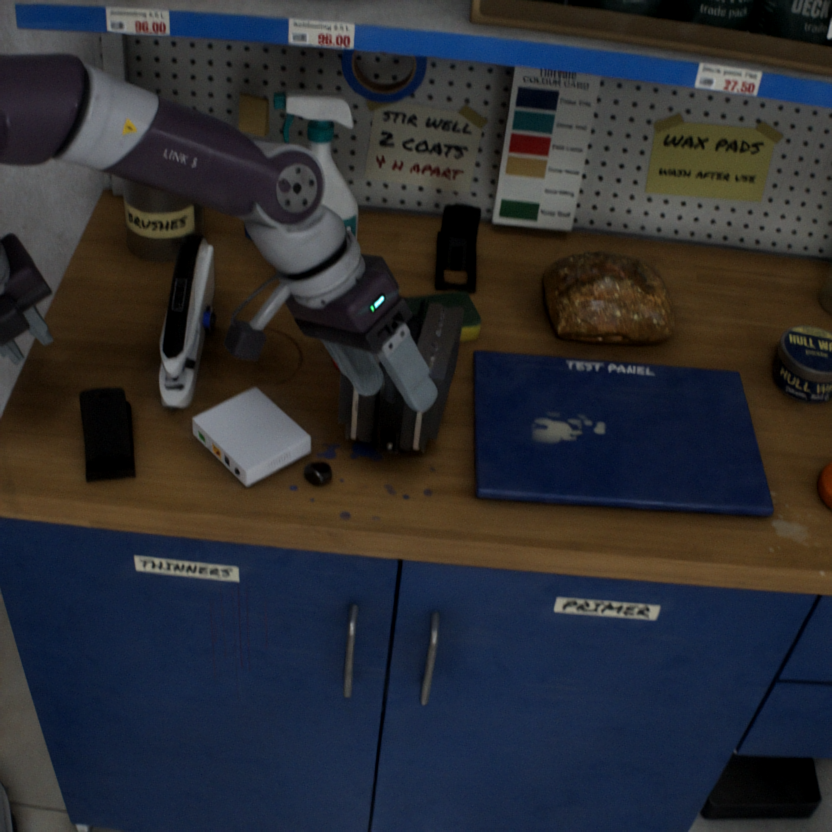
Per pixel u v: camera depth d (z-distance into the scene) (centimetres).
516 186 161.7
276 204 88.6
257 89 160.6
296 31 124.8
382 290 95.2
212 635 144.3
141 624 143.8
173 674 150.9
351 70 149.8
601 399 144.1
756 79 125.2
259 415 136.2
